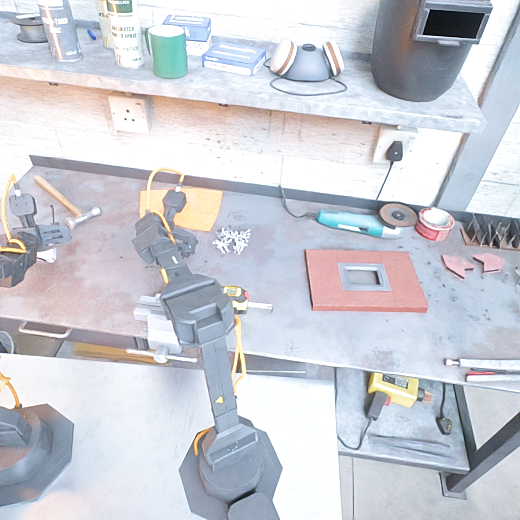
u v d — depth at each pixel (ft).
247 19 3.706
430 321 3.700
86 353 5.533
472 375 3.287
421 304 3.728
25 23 3.393
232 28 3.769
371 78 3.436
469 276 4.137
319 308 3.671
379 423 5.186
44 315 3.463
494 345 3.563
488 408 6.235
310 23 3.664
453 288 4.005
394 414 5.283
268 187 4.750
